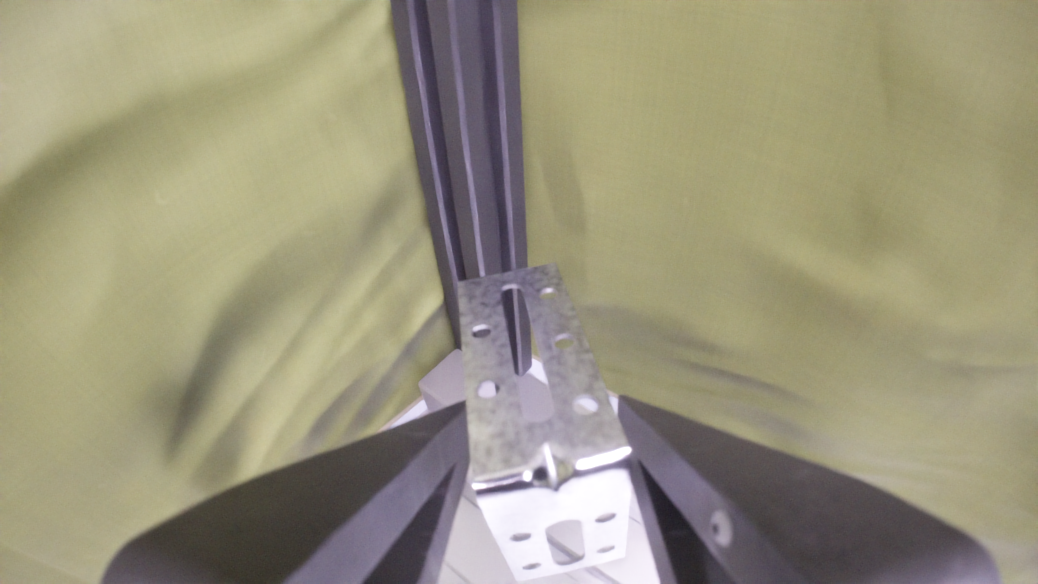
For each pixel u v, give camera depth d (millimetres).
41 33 60
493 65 137
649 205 157
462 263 196
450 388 218
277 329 151
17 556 82
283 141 124
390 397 221
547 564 103
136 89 84
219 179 113
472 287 130
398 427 78
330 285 163
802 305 137
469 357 106
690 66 118
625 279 186
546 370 100
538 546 95
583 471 80
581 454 81
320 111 129
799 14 91
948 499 132
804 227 123
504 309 219
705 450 64
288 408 168
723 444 65
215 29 93
